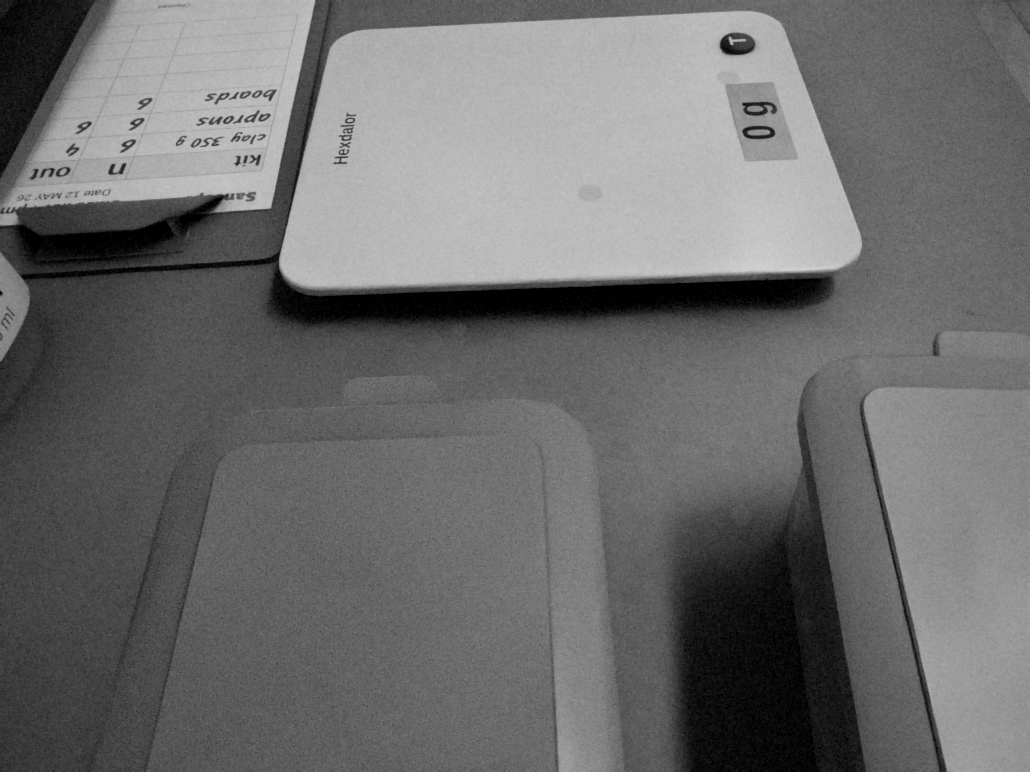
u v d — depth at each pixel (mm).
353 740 166
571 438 209
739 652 251
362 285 323
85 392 325
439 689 172
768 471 288
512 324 335
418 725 167
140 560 280
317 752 165
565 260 325
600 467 292
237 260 362
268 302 350
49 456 308
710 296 339
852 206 367
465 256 330
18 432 315
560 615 181
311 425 215
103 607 270
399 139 378
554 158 364
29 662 260
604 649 177
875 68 429
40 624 268
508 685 171
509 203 347
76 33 486
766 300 336
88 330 345
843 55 438
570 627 179
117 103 438
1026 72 1895
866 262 346
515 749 164
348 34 435
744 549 271
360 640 179
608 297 341
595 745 164
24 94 455
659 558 270
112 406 320
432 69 411
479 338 332
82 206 375
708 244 327
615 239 331
